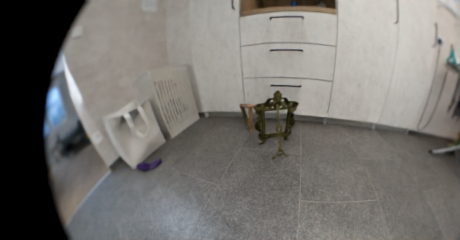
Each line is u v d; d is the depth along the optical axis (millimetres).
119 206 217
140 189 349
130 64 422
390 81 626
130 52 379
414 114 683
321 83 775
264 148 694
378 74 631
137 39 387
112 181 302
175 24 593
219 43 700
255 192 448
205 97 982
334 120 961
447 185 256
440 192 253
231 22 602
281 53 706
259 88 873
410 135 805
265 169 556
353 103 801
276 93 495
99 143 264
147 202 308
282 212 376
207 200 395
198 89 944
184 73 794
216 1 494
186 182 453
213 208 369
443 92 452
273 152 664
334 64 682
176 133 818
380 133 837
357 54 602
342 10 454
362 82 699
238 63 782
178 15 542
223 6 524
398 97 666
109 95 313
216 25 615
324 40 605
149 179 417
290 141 754
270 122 986
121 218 181
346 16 472
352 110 832
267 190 457
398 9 294
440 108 542
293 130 872
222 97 960
